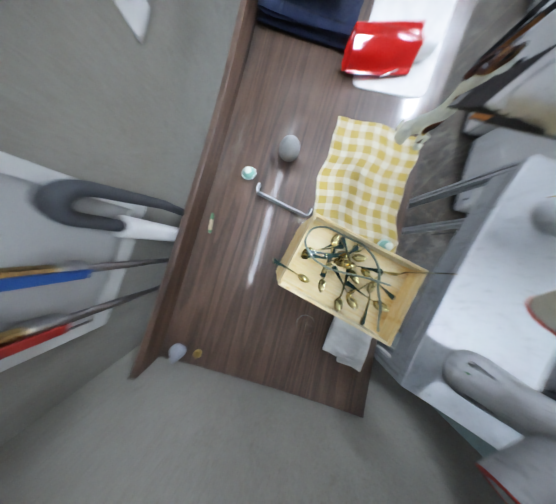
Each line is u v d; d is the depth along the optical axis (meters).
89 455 0.227
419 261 1.386
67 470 0.215
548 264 0.423
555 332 0.134
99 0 0.197
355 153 0.399
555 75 0.118
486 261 0.423
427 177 1.422
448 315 0.416
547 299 0.137
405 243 1.394
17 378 0.214
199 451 0.247
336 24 0.380
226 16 0.406
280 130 0.403
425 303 0.451
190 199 0.332
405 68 0.399
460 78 1.463
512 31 0.201
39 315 0.207
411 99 0.407
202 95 0.379
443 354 0.411
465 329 0.414
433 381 0.408
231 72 0.353
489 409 0.353
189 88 0.337
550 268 0.422
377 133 0.402
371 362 0.376
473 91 0.184
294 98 0.407
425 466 0.331
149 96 0.262
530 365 0.412
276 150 0.400
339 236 0.252
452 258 0.451
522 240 0.426
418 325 0.438
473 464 0.375
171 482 0.218
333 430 0.330
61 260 0.208
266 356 0.375
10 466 0.216
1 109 0.154
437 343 0.412
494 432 0.404
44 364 0.233
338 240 0.253
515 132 1.185
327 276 0.258
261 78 0.409
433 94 0.407
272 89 0.408
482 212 0.452
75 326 0.245
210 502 0.212
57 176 0.182
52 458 0.222
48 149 0.179
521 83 0.133
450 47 0.412
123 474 0.217
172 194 0.364
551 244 0.425
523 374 0.411
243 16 0.354
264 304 0.381
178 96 0.314
